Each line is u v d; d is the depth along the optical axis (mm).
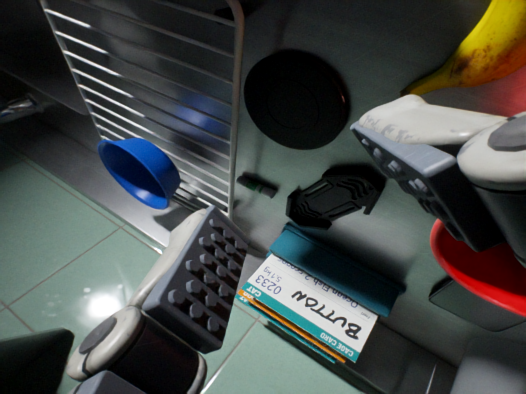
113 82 406
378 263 356
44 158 608
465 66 160
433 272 314
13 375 370
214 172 421
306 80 234
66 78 601
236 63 232
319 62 226
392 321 431
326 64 224
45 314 431
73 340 412
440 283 320
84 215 553
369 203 279
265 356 426
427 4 168
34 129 664
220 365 412
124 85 396
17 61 627
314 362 427
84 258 496
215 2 240
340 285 353
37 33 713
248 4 226
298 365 422
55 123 650
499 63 149
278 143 300
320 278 358
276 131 289
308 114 255
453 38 172
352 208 311
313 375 416
